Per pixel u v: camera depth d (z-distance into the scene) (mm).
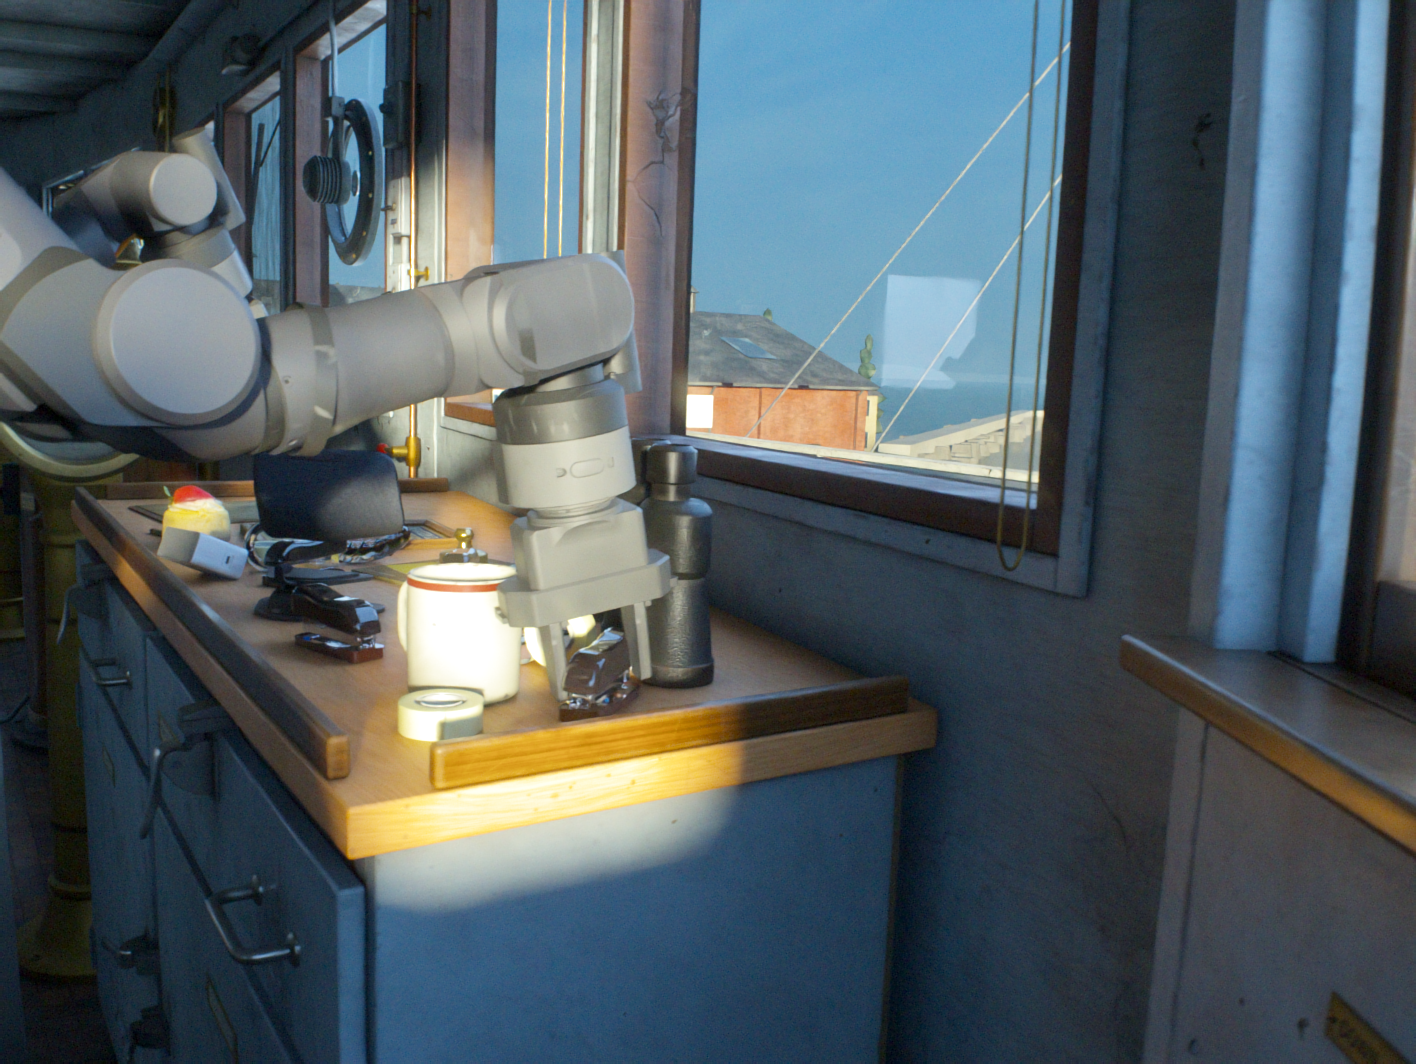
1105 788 737
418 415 2509
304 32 3084
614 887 765
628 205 1432
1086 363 731
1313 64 465
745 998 838
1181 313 674
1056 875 779
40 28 4512
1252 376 481
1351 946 387
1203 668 460
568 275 721
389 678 909
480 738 689
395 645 1013
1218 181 647
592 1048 773
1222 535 492
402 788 679
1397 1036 357
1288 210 472
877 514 951
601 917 763
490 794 691
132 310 547
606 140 1500
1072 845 765
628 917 774
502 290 693
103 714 1627
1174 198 676
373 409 678
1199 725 507
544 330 712
